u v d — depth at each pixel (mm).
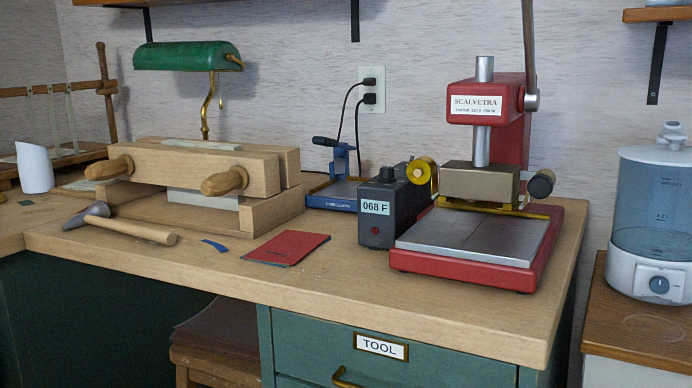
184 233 1012
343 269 834
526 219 878
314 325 803
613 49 1063
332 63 1347
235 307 1284
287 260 859
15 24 1638
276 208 1023
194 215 1076
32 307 1110
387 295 746
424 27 1220
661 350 781
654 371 788
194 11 1499
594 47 1077
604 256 1110
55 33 1751
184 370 1161
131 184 1180
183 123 1622
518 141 905
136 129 1719
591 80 1094
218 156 1016
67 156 1526
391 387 767
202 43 1286
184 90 1588
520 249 756
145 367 1400
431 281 785
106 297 1269
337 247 923
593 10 1062
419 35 1230
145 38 1605
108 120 1628
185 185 1073
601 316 877
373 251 901
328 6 1313
